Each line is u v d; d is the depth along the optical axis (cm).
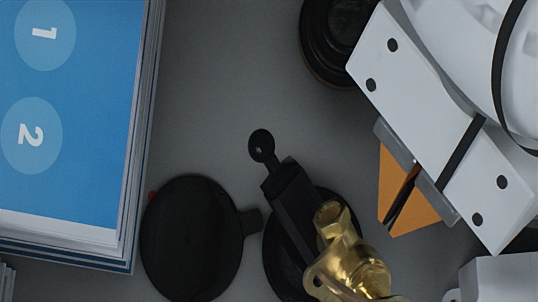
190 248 106.1
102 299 105.7
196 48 108.0
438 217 87.6
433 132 84.3
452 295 106.2
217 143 107.3
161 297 105.9
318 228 95.3
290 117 107.7
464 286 104.5
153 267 105.8
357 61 86.2
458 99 82.0
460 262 107.0
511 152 82.2
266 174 107.1
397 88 84.9
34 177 87.4
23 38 88.3
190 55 107.9
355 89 107.7
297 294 105.0
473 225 84.7
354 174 107.4
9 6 88.5
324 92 108.0
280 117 107.6
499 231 83.6
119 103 88.1
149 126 105.0
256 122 107.5
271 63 108.0
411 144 85.6
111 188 87.5
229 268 106.0
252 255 106.5
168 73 107.7
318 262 94.7
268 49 108.1
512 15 64.1
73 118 87.9
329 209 96.1
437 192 86.3
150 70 100.6
